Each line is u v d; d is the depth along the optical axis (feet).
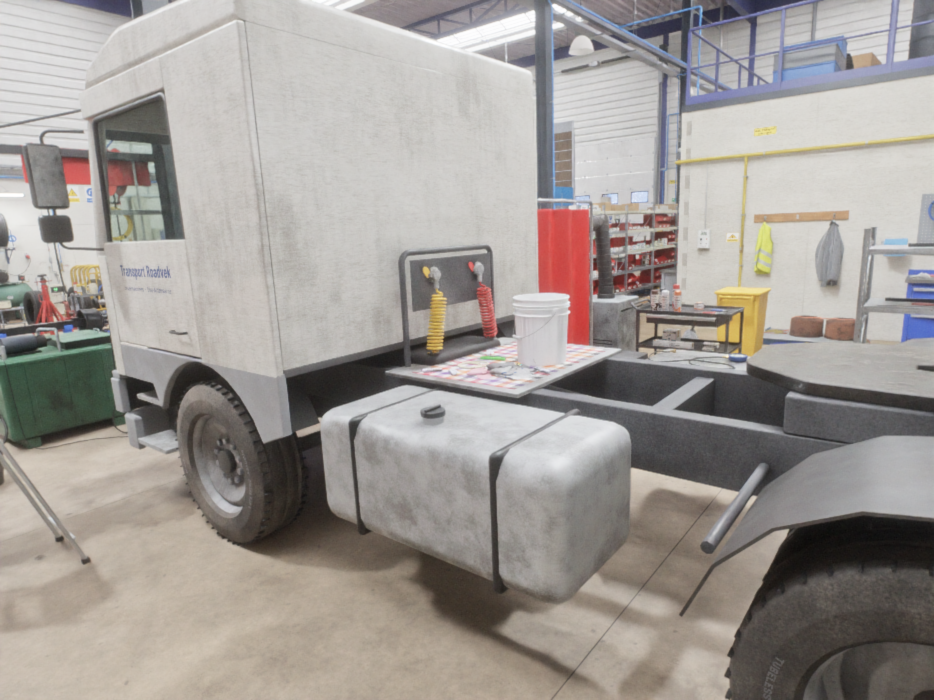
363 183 9.925
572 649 8.042
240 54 8.043
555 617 8.711
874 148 25.247
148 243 10.827
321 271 9.429
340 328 9.844
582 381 11.350
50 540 11.620
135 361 12.196
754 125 27.909
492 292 12.411
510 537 6.749
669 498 12.277
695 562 9.953
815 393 6.631
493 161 12.656
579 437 7.152
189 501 13.091
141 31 9.605
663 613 8.698
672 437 7.654
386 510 8.080
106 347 18.134
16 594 9.861
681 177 30.429
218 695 7.496
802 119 26.670
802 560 5.221
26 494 11.015
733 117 28.401
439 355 10.807
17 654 8.407
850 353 7.890
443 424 7.839
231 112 8.413
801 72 27.374
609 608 8.862
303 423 10.248
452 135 11.550
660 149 66.669
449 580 9.739
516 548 6.724
